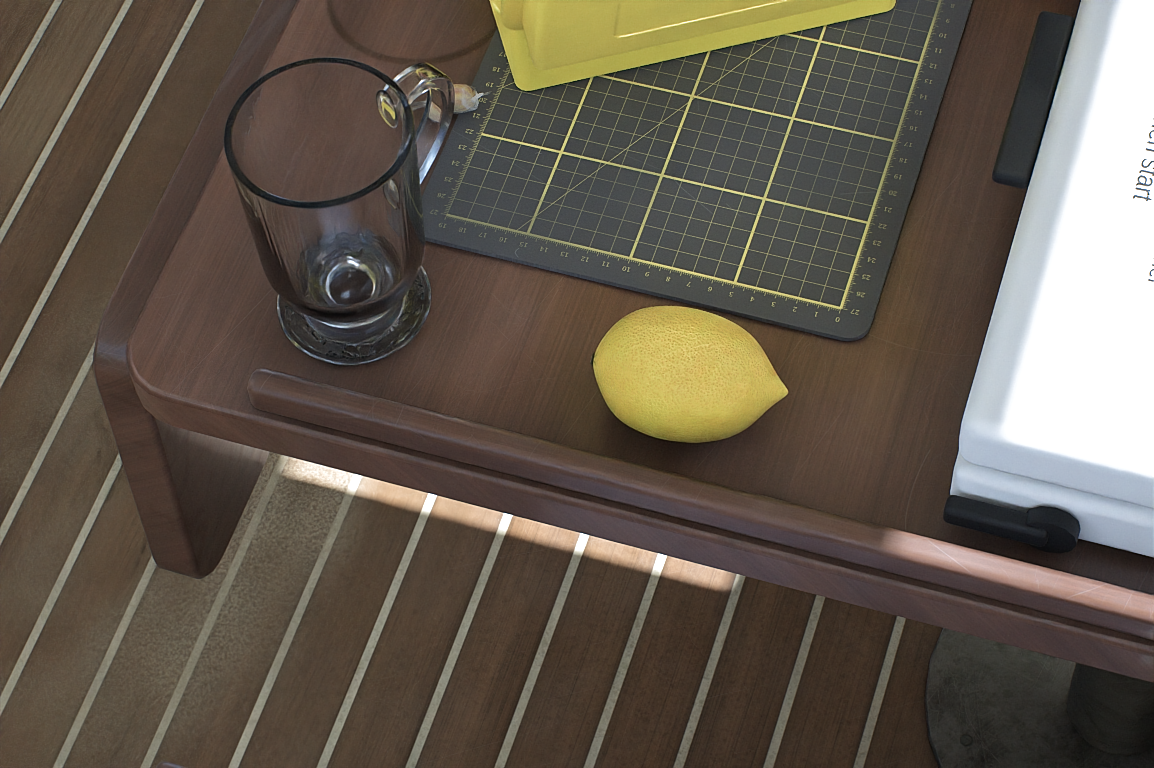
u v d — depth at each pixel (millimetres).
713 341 1071
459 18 1249
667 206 1176
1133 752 1795
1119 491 1025
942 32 1226
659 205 1177
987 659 1843
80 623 1902
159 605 1908
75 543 1940
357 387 1133
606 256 1162
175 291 1166
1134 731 1763
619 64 1215
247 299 1162
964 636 1854
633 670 1860
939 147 1192
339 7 1256
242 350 1147
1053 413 1024
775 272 1153
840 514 1086
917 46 1222
